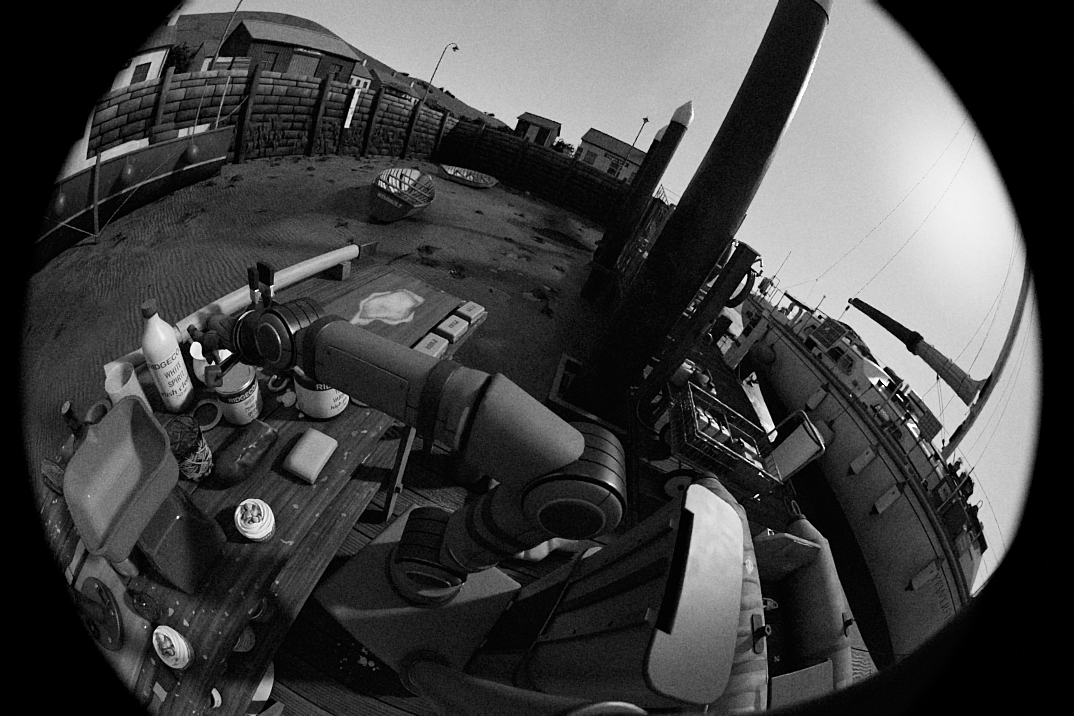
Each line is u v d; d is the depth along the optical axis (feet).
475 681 0.438
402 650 1.144
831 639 1.925
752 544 3.025
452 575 1.105
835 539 7.179
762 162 3.943
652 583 0.641
